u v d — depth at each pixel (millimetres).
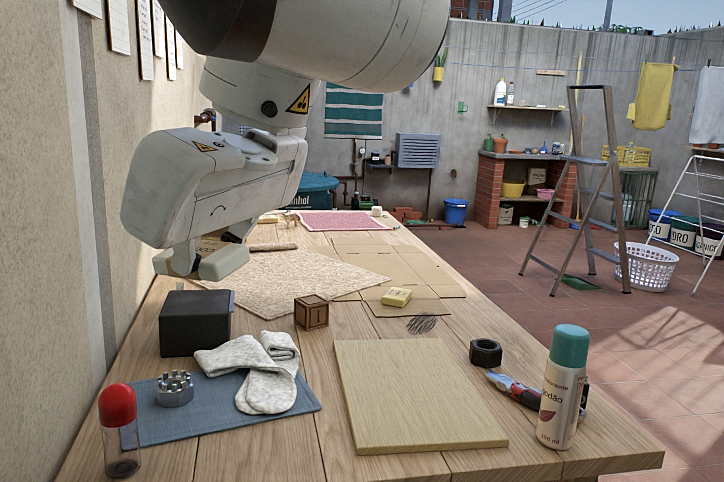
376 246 1578
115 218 904
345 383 795
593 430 730
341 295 1164
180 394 725
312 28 269
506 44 5590
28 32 551
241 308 1082
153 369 830
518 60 5662
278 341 867
